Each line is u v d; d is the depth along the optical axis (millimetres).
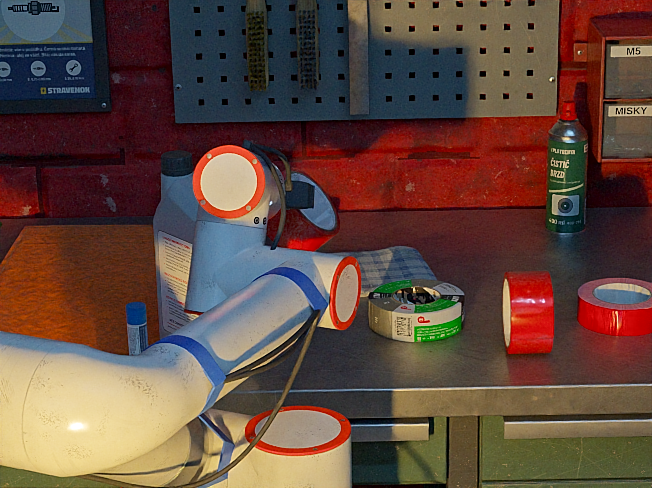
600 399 1956
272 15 2496
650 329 2095
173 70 2528
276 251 1688
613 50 2389
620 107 2419
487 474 2031
